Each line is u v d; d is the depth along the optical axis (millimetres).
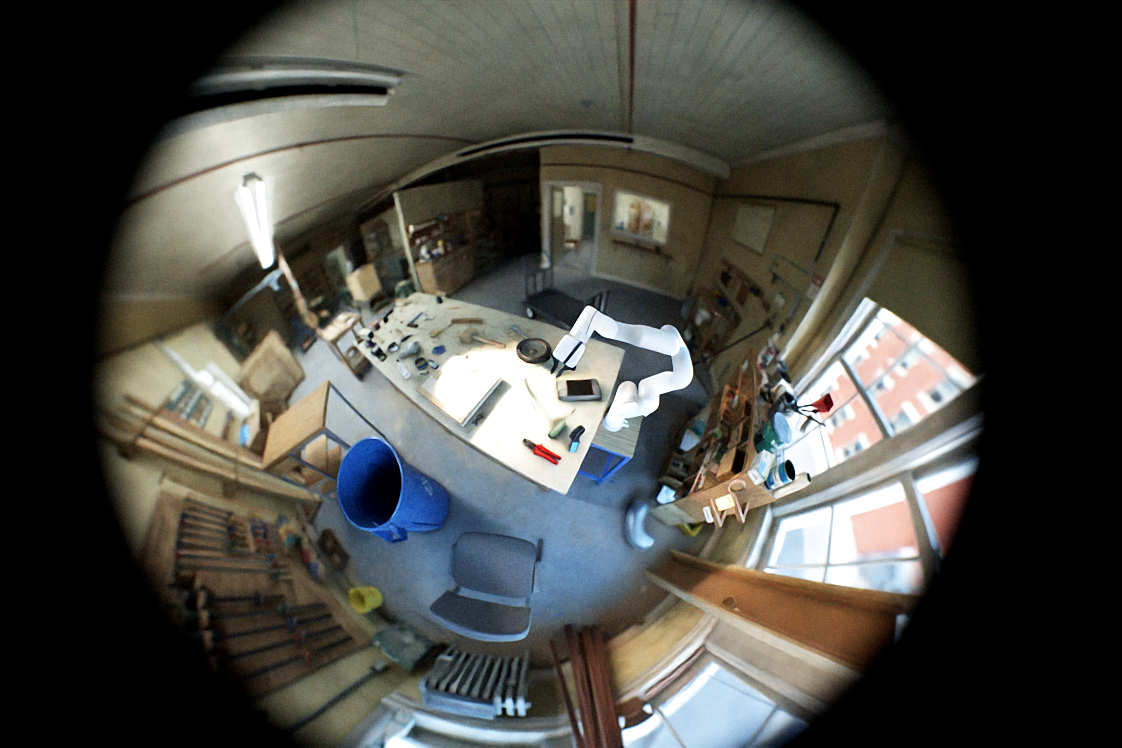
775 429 423
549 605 785
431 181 4800
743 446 611
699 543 933
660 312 3295
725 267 1931
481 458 1705
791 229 499
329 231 3900
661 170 1967
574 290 3738
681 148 1230
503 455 899
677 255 3084
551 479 818
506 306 3373
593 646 390
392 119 576
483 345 1412
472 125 1306
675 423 1839
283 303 3100
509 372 1241
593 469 1615
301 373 2294
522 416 1041
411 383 1193
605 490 1474
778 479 329
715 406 1383
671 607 524
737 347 1666
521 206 6643
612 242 3347
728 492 565
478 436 964
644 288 3942
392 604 568
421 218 2680
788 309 768
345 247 5027
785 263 706
